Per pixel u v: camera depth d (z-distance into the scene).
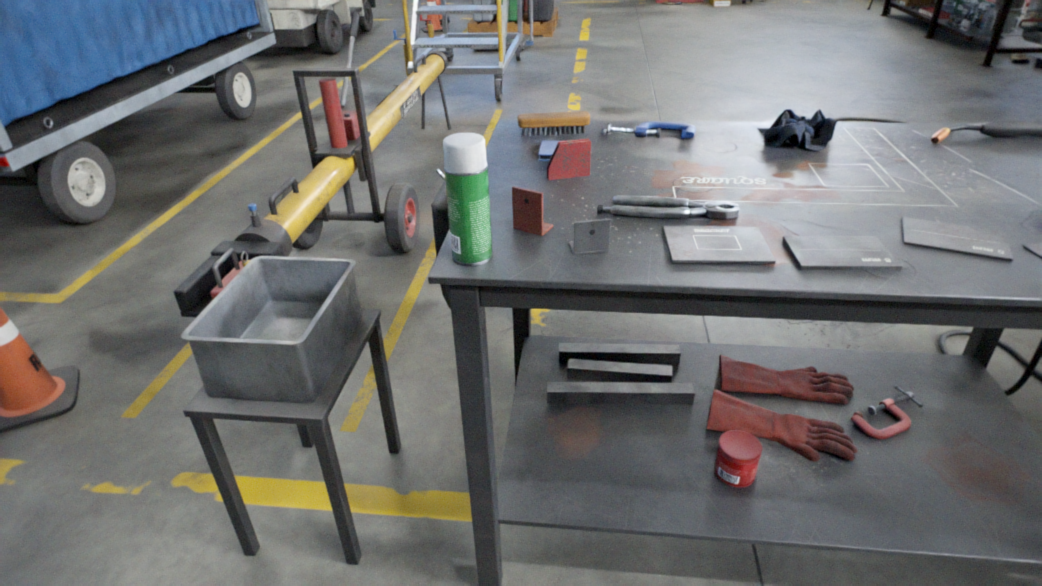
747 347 1.891
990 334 1.777
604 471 1.508
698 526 1.374
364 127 2.625
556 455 1.554
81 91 3.053
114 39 3.238
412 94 3.509
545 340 1.946
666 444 1.575
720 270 1.011
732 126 1.592
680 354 1.813
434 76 3.966
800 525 1.369
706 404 1.691
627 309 1.044
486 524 1.361
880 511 1.394
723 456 1.441
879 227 1.118
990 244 1.047
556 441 1.593
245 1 4.411
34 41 2.800
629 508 1.418
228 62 4.156
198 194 3.507
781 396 1.709
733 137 1.524
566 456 1.551
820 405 1.676
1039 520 1.364
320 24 6.148
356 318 1.554
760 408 1.647
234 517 1.514
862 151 1.425
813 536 1.346
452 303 1.071
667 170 1.363
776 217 1.162
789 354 1.858
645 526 1.377
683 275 1.001
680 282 0.984
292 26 5.962
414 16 4.888
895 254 1.038
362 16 7.138
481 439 1.230
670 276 0.999
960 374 1.765
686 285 0.976
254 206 2.026
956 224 1.120
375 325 1.602
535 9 6.711
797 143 1.455
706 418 1.647
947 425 1.604
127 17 3.332
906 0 6.960
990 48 5.254
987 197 1.208
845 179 1.297
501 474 1.509
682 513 1.403
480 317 1.083
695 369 1.812
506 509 1.424
